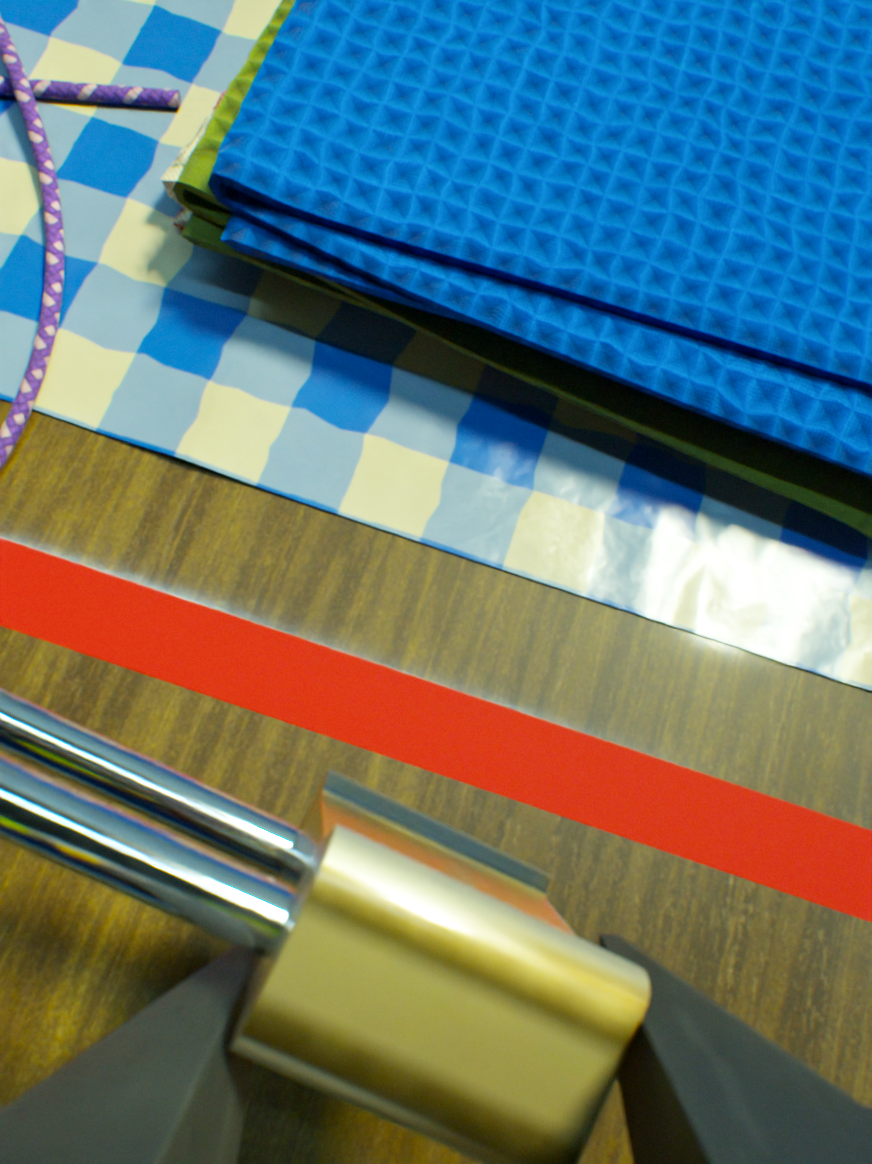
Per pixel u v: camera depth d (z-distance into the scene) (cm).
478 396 22.9
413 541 21.7
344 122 20.9
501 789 20.1
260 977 10.2
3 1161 7.8
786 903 19.8
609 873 19.7
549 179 20.9
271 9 26.2
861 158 21.6
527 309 20.3
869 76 22.4
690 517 22.2
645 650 21.3
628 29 22.4
